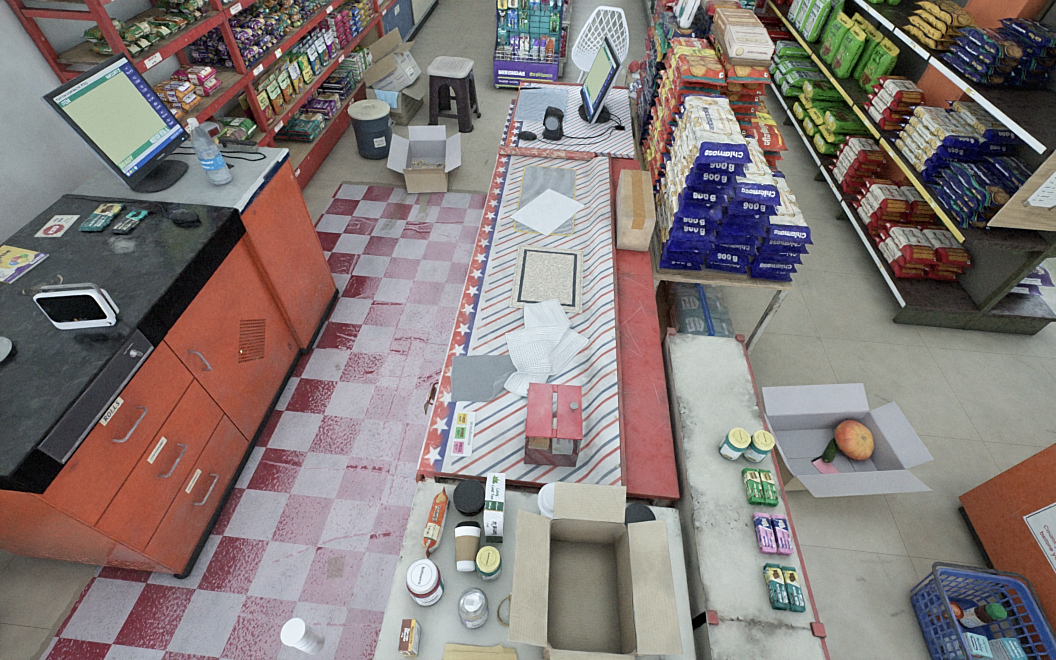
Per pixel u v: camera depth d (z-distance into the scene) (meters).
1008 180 2.413
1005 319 2.748
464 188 3.685
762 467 1.364
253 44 2.922
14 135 1.987
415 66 4.220
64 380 1.339
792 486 2.119
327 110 3.873
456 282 2.994
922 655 1.755
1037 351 2.739
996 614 1.685
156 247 1.720
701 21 2.462
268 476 2.139
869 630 1.803
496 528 1.149
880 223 3.128
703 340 1.673
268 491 2.094
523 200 2.234
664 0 2.617
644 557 1.053
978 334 2.814
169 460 1.719
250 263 2.081
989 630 1.792
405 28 5.535
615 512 1.120
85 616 1.770
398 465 2.189
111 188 1.971
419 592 1.041
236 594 1.829
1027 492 1.795
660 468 1.376
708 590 1.152
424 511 1.279
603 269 1.889
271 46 3.039
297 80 3.394
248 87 2.857
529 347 1.640
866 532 2.042
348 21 4.012
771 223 1.890
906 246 2.840
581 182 2.353
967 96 2.889
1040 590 1.719
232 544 1.947
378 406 2.391
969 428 2.393
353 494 2.095
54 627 1.745
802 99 4.241
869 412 2.260
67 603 1.796
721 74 1.898
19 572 1.860
